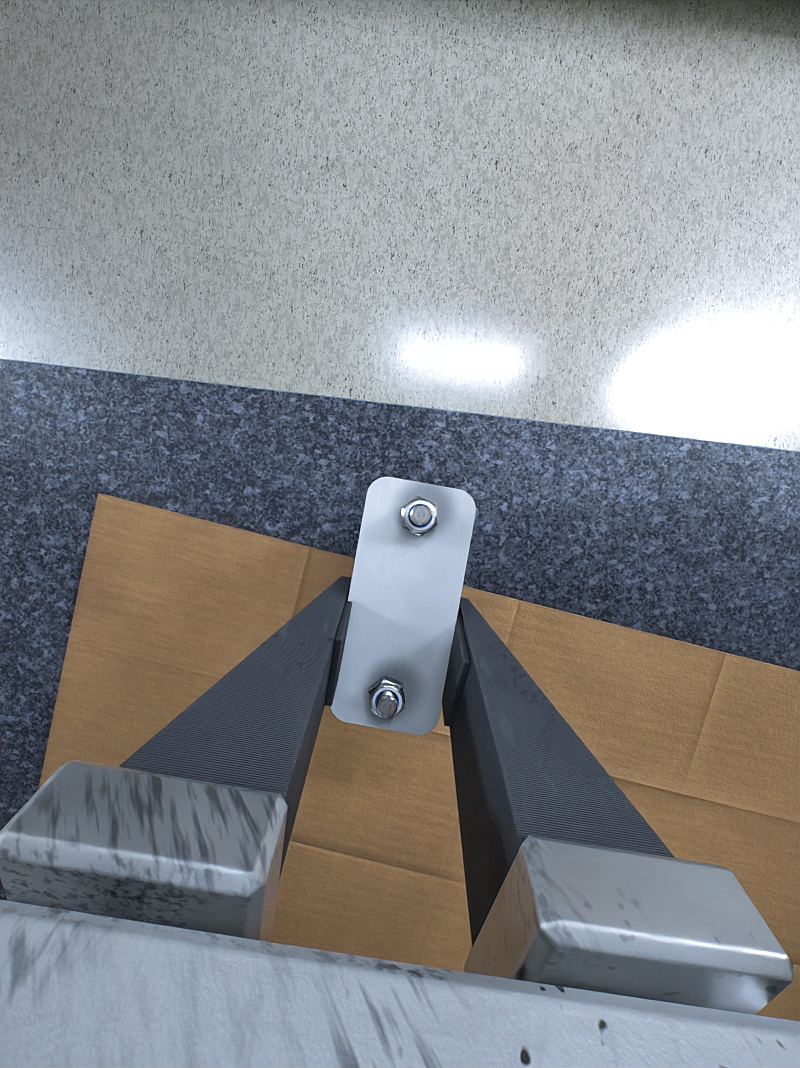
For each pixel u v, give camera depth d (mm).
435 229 1020
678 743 197
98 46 997
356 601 115
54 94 1006
